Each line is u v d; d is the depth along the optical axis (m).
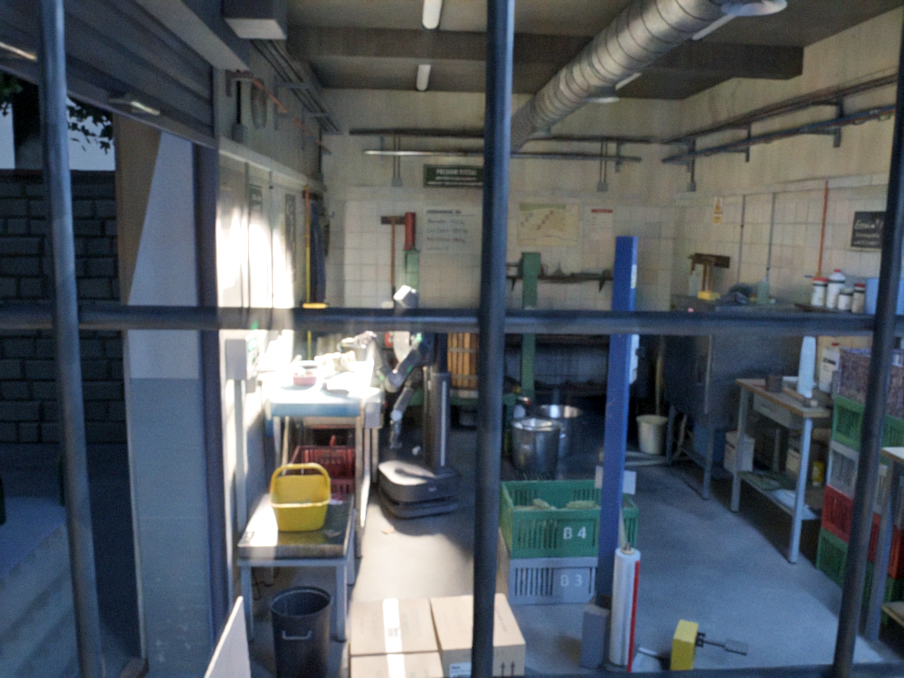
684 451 5.389
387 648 2.365
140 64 1.840
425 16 4.059
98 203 5.448
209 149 2.603
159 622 2.825
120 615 3.265
